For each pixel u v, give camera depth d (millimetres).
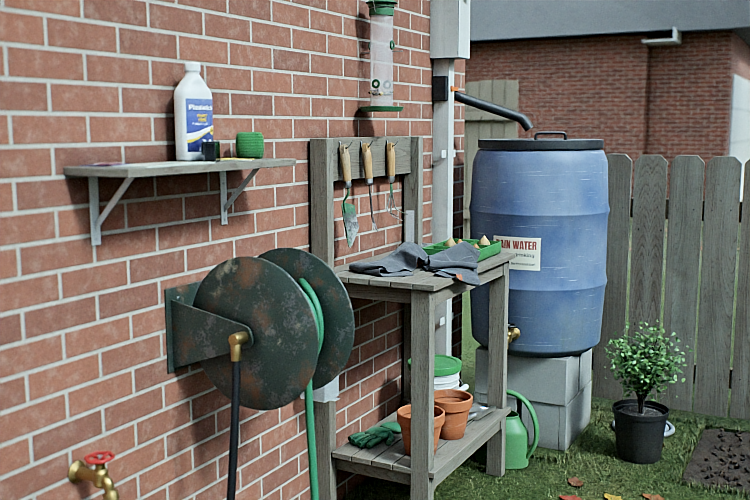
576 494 3062
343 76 2825
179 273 2173
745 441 3618
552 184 3297
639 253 3818
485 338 3528
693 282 3723
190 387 2241
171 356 2160
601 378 3976
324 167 2634
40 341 1800
